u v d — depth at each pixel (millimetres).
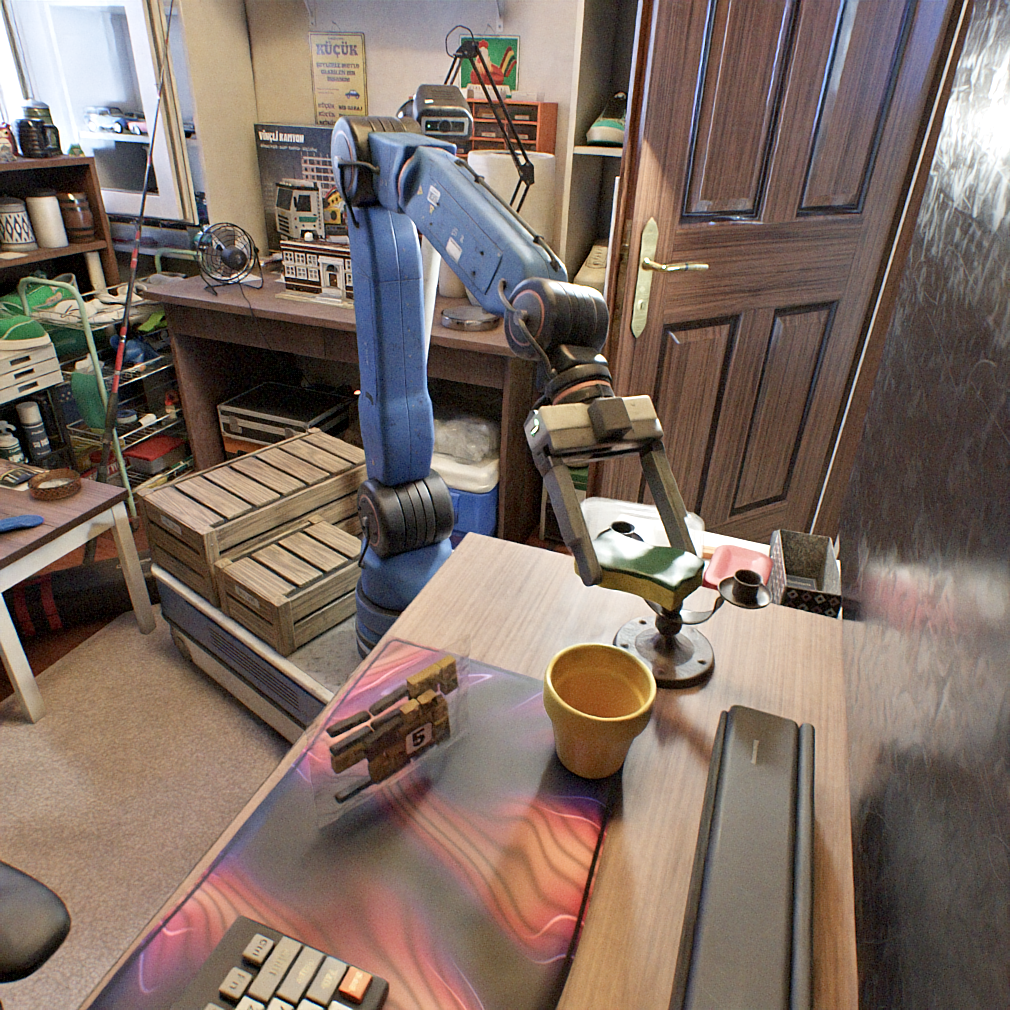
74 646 1865
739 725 676
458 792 674
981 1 694
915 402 648
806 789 615
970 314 517
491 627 886
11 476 1734
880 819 502
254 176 2482
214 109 2256
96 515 1663
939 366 582
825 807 678
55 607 1870
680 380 1712
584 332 753
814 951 562
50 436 2277
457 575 978
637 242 1470
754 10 1366
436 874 603
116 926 1250
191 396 2342
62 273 2425
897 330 820
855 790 595
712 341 1706
